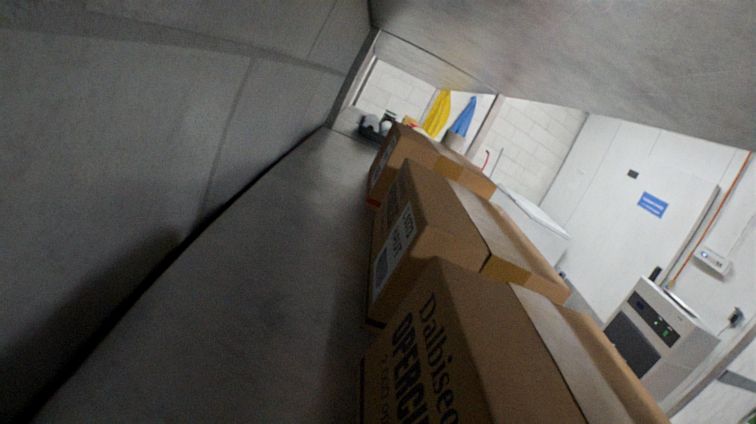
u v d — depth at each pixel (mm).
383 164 554
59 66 70
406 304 203
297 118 606
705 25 130
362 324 282
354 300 318
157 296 195
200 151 240
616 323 1653
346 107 1960
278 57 318
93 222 124
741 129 187
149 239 200
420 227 252
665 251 1863
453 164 531
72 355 123
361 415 181
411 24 676
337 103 996
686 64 181
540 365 131
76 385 106
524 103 3647
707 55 151
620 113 415
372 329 281
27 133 67
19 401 82
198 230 311
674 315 1258
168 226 229
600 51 281
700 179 1702
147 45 113
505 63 593
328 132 977
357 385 215
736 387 1272
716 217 1541
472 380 109
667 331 1254
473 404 100
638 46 215
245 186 446
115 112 113
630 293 1651
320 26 409
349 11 534
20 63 55
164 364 153
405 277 260
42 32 58
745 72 133
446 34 618
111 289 159
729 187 1486
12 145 63
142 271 202
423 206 281
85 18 71
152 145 161
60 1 58
